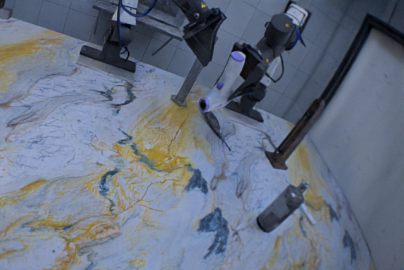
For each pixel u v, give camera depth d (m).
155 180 0.596
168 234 0.485
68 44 1.011
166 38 1.945
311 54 1.841
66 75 0.831
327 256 0.517
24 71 0.775
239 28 1.836
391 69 0.702
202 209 0.563
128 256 0.424
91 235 0.439
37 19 1.968
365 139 0.775
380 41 0.779
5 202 0.435
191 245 0.476
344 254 0.531
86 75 0.869
